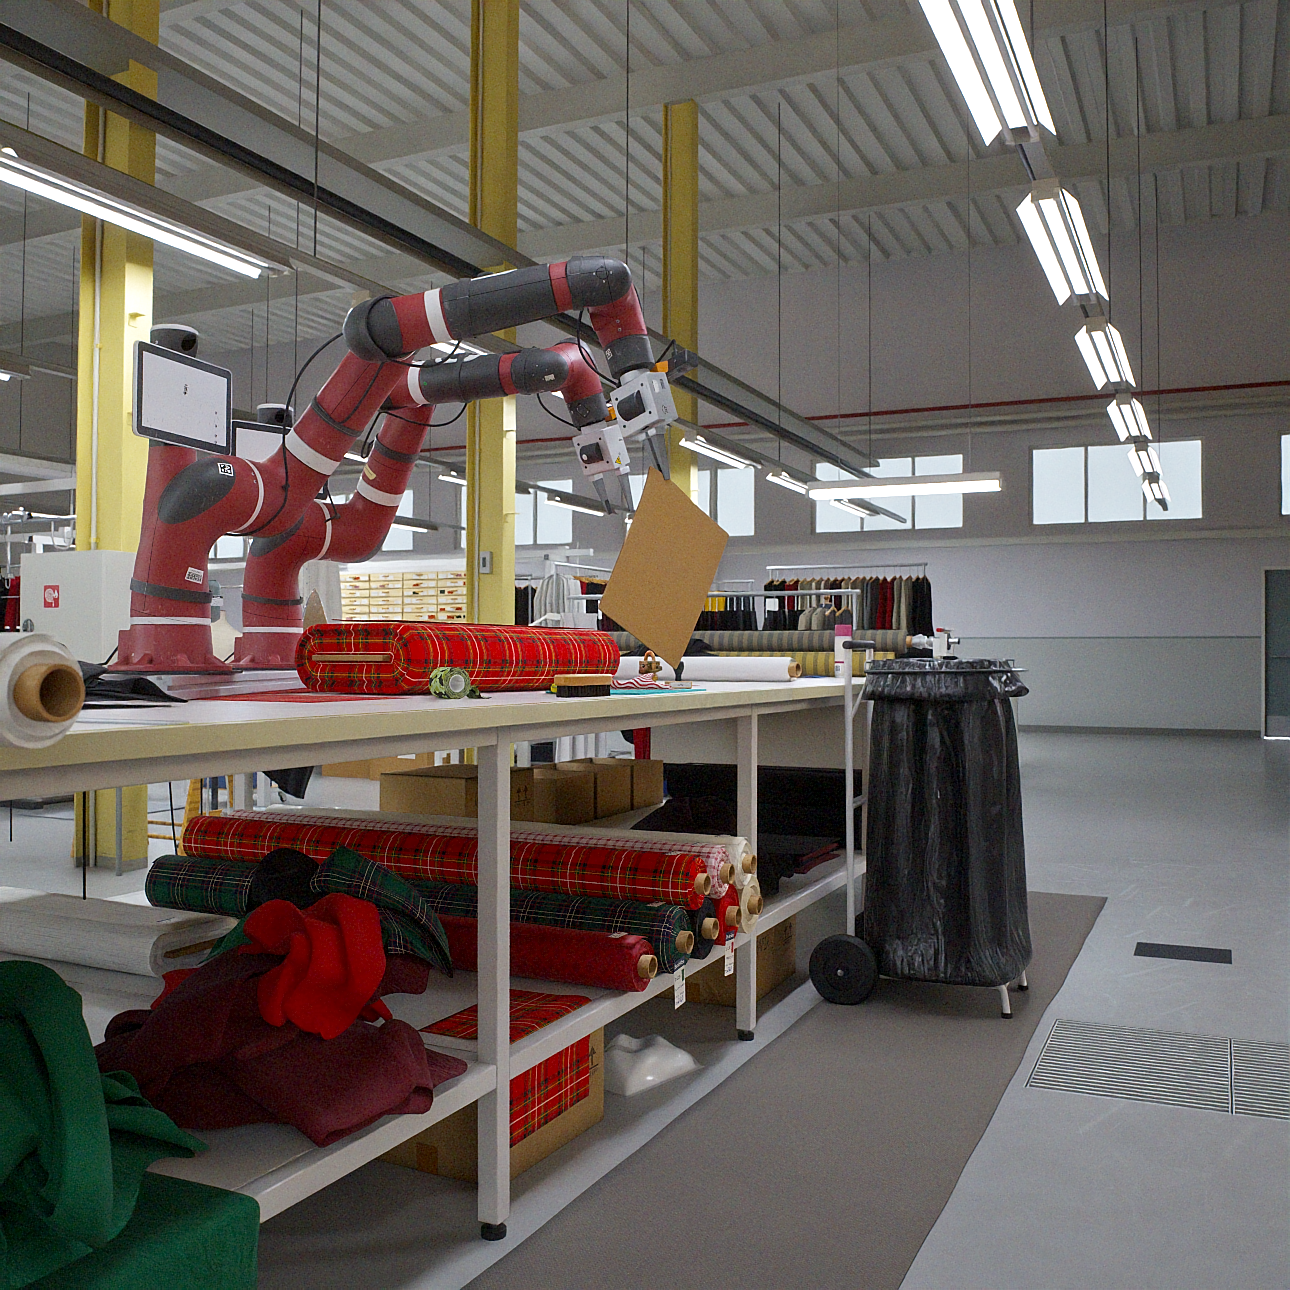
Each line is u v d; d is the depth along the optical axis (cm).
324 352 2161.2
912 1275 192.2
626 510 1635.3
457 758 493.4
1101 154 1319.5
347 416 225.4
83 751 117.2
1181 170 1404.4
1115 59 1150.7
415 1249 200.5
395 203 735.4
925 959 333.2
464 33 1100.4
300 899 243.4
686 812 356.7
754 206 1489.5
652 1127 254.8
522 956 253.7
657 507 215.6
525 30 1109.0
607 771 523.5
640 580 212.8
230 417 229.1
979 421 1670.7
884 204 1412.8
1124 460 1611.2
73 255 1709.9
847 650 351.9
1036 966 387.0
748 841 313.4
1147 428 970.6
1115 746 1381.6
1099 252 1614.8
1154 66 1160.5
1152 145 1297.3
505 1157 205.7
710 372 1170.6
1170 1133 249.8
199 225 522.9
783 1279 190.1
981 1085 278.2
